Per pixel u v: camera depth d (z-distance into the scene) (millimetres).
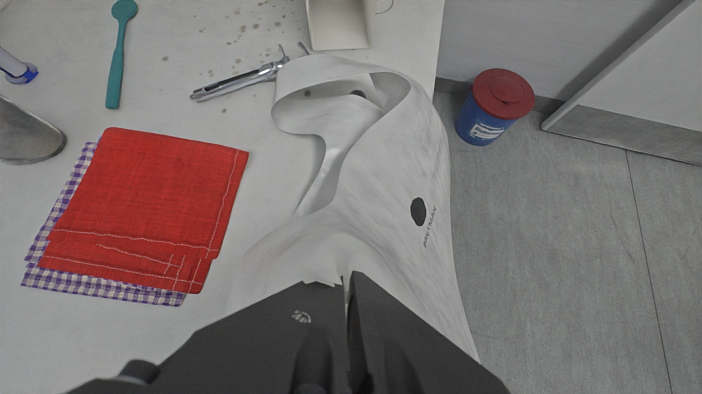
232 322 57
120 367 204
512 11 1052
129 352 208
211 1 352
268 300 69
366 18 345
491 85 1158
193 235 233
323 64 252
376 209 212
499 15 1075
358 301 79
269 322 60
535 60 1219
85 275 222
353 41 337
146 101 292
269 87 306
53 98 287
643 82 1053
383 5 366
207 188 248
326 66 250
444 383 54
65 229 224
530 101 1155
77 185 241
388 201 230
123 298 218
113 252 223
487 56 1248
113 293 219
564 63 1204
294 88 245
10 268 225
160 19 336
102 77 300
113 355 207
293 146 280
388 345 62
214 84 291
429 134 257
